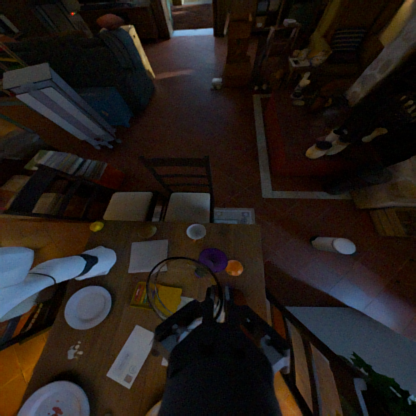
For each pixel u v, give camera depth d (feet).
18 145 4.014
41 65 4.114
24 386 3.316
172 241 2.174
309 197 4.929
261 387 0.242
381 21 5.212
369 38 5.625
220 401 0.209
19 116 7.803
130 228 2.295
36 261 4.498
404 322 3.446
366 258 4.060
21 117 7.754
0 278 1.022
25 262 1.167
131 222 2.337
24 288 1.164
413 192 3.285
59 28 11.031
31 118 7.664
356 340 2.523
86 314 1.819
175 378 0.262
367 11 5.167
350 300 3.676
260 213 4.779
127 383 1.551
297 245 4.298
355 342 2.478
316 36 5.924
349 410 1.170
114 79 5.901
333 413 2.034
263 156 5.781
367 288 3.765
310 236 4.388
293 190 5.073
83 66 5.463
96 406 1.497
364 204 4.406
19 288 1.133
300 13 9.235
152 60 9.730
